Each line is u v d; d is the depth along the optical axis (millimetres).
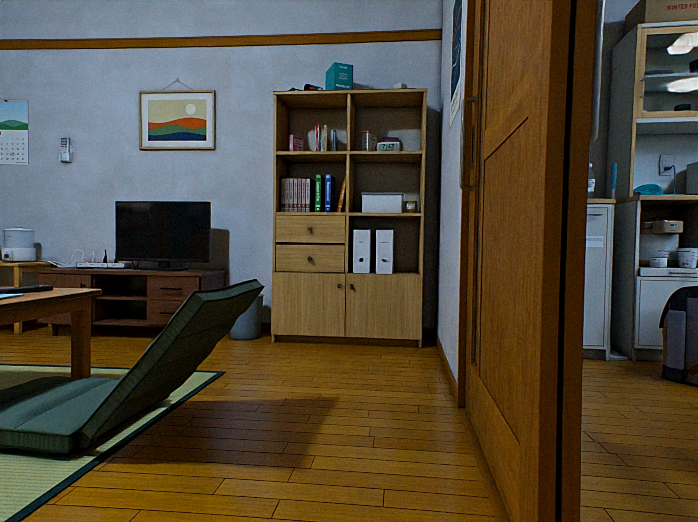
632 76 2574
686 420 1667
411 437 1458
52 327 2936
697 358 2091
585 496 1143
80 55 3221
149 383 1296
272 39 3064
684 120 2527
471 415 1566
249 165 3115
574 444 806
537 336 828
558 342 832
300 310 2770
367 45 3006
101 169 3230
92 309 2871
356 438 1444
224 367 2240
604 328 2478
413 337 2701
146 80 3175
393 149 2783
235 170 3127
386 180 3001
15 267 2968
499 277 1174
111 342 2769
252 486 1156
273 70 3078
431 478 1208
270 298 3127
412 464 1281
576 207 794
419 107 2965
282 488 1148
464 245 1703
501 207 1166
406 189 2989
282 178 2866
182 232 2948
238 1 3090
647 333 2476
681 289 2139
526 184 920
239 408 1691
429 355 2542
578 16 785
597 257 2471
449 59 2419
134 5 3168
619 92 2719
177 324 1230
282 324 2785
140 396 1350
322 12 3032
